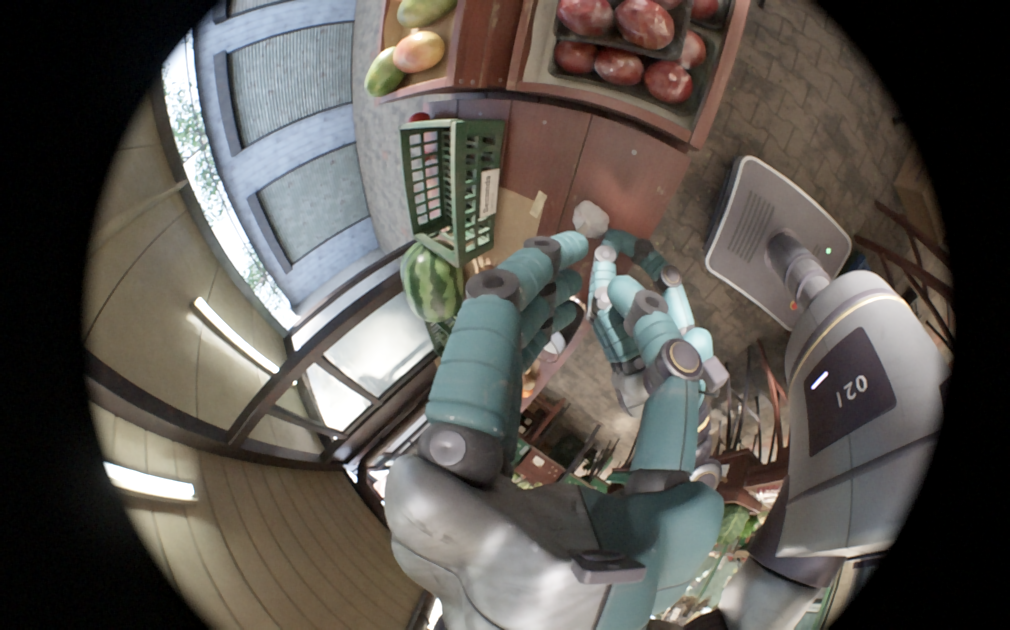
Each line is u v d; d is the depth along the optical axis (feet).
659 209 0.784
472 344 0.271
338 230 10.519
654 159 0.644
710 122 0.331
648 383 0.423
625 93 0.498
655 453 0.257
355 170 8.807
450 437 0.191
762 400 2.707
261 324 3.425
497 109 0.878
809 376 0.346
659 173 0.673
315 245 9.517
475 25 0.276
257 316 3.308
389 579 1.301
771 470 0.814
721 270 2.001
